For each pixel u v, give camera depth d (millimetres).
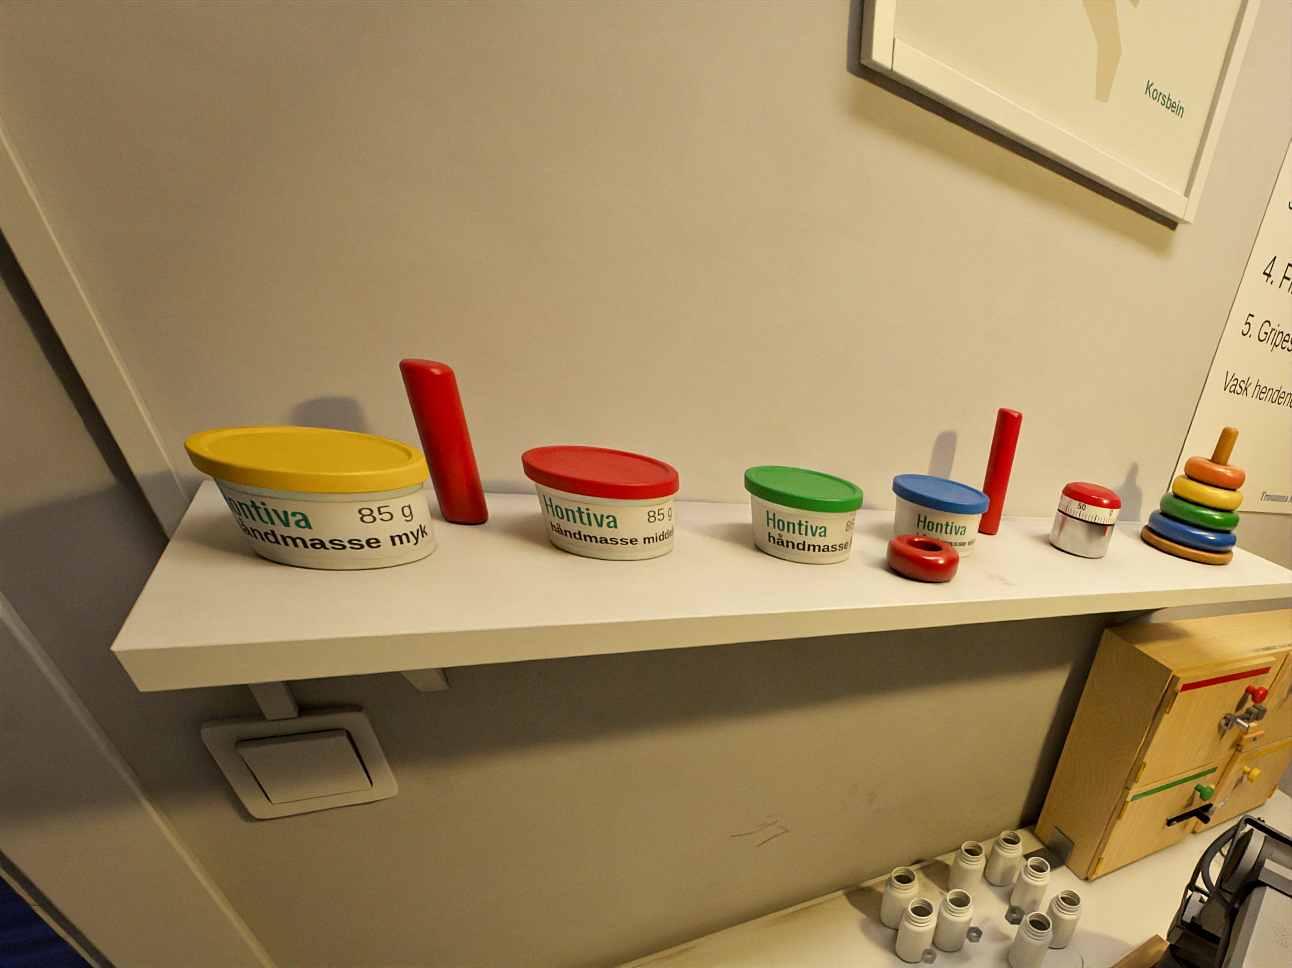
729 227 430
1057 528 629
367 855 529
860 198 463
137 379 329
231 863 476
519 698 527
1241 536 1014
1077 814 1017
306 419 370
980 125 481
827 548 453
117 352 318
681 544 434
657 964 761
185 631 250
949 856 1023
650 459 414
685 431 485
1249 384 817
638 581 373
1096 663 916
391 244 351
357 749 474
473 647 300
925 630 742
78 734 382
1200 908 762
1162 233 622
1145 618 991
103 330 310
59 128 280
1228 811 1238
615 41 356
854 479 585
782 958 804
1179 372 738
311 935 540
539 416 430
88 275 304
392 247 352
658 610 348
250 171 313
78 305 301
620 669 561
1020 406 642
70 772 389
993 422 635
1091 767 969
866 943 850
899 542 471
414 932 592
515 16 332
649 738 617
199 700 414
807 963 806
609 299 416
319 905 530
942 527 515
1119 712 900
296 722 443
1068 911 872
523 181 366
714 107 393
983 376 600
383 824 522
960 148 482
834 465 567
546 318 404
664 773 649
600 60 356
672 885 744
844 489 465
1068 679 966
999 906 957
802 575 435
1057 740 1048
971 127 478
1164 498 727
